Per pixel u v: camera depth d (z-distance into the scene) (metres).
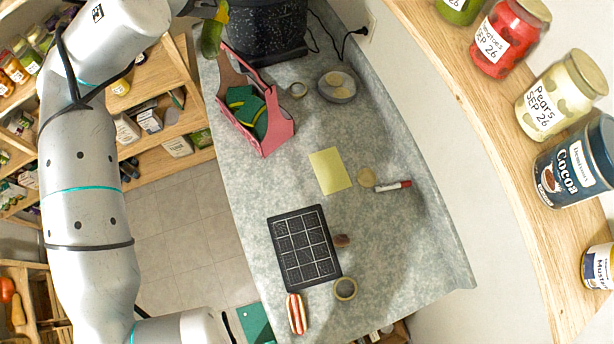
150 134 1.384
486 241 0.615
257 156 0.916
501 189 0.520
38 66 0.642
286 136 0.910
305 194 0.878
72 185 0.200
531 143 0.297
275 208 0.861
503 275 0.565
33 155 0.924
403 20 0.370
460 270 0.740
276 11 0.758
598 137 0.171
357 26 0.908
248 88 0.871
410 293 0.781
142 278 1.594
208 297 1.583
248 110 0.814
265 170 0.901
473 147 0.578
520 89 0.328
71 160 0.204
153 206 1.761
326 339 0.734
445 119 0.650
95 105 0.243
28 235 1.434
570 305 0.225
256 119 0.830
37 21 0.663
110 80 0.257
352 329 0.745
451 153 0.673
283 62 1.050
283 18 0.798
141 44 0.244
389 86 0.871
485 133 0.300
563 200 0.238
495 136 0.297
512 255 0.521
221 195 1.802
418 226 0.851
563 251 0.249
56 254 0.179
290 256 0.812
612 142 0.167
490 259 0.610
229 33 0.891
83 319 0.183
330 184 0.889
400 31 0.682
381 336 1.523
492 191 0.552
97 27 0.199
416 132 0.813
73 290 0.176
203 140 1.704
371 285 0.790
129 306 0.230
